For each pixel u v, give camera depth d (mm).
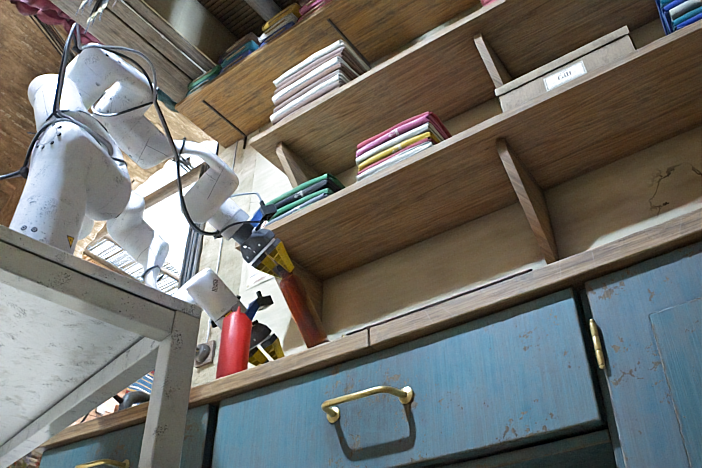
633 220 1305
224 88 2308
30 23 5180
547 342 698
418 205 1534
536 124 1316
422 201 1522
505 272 1445
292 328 1790
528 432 658
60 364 875
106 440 1121
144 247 1466
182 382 701
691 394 570
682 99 1249
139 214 1464
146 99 1248
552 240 1377
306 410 866
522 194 1338
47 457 1219
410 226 1601
